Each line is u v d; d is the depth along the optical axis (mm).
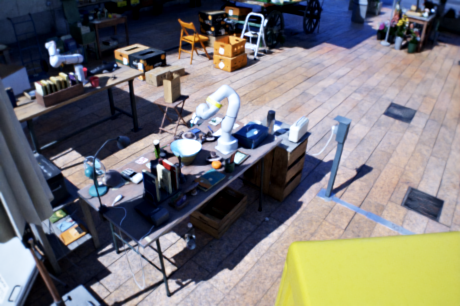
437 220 3037
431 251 1122
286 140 3033
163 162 2187
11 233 1415
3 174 1264
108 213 2043
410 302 958
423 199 3307
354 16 10359
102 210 2030
